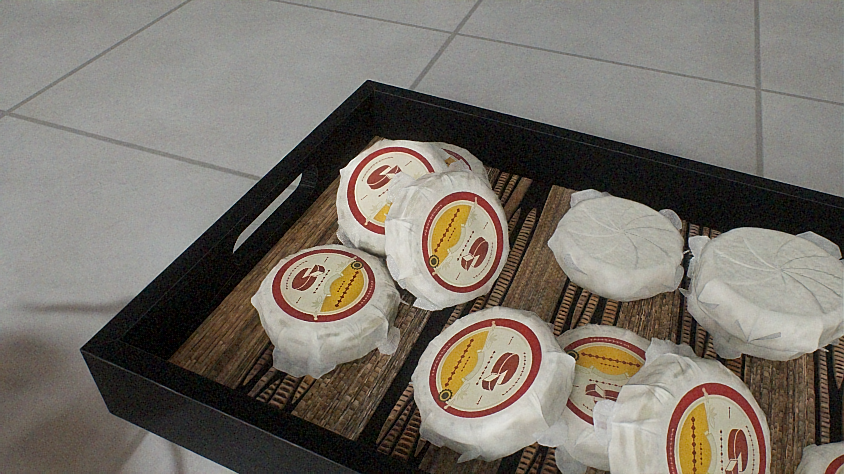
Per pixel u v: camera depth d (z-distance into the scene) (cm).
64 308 41.1
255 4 76.1
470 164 47.1
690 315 40.3
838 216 42.4
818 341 33.7
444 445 32.5
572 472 32.6
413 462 32.8
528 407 29.8
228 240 39.1
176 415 32.1
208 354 37.3
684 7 78.6
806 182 53.0
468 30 72.4
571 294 41.4
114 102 59.4
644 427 27.9
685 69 66.9
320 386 35.9
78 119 57.2
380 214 41.6
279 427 29.3
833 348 38.8
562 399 31.1
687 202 46.3
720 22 75.7
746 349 37.6
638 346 35.1
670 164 45.1
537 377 30.5
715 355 38.1
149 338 34.9
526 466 32.6
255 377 36.4
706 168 44.9
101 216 47.8
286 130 56.7
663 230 42.2
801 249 37.3
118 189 50.1
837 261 36.5
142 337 34.4
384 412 34.9
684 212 46.8
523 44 70.2
